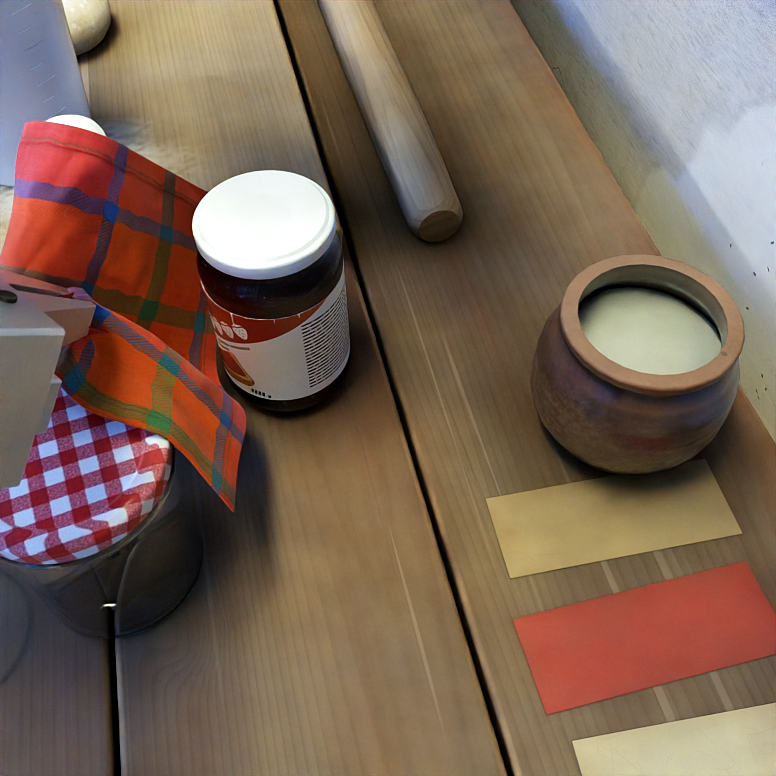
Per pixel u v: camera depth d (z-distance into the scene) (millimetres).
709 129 558
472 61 680
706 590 418
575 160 608
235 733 385
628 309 439
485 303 531
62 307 331
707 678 394
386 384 497
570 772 372
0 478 275
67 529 330
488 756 377
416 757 377
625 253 553
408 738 382
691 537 435
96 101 601
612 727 383
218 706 392
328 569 430
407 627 411
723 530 437
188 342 458
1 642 412
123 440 354
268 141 571
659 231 651
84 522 332
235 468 402
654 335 428
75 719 390
